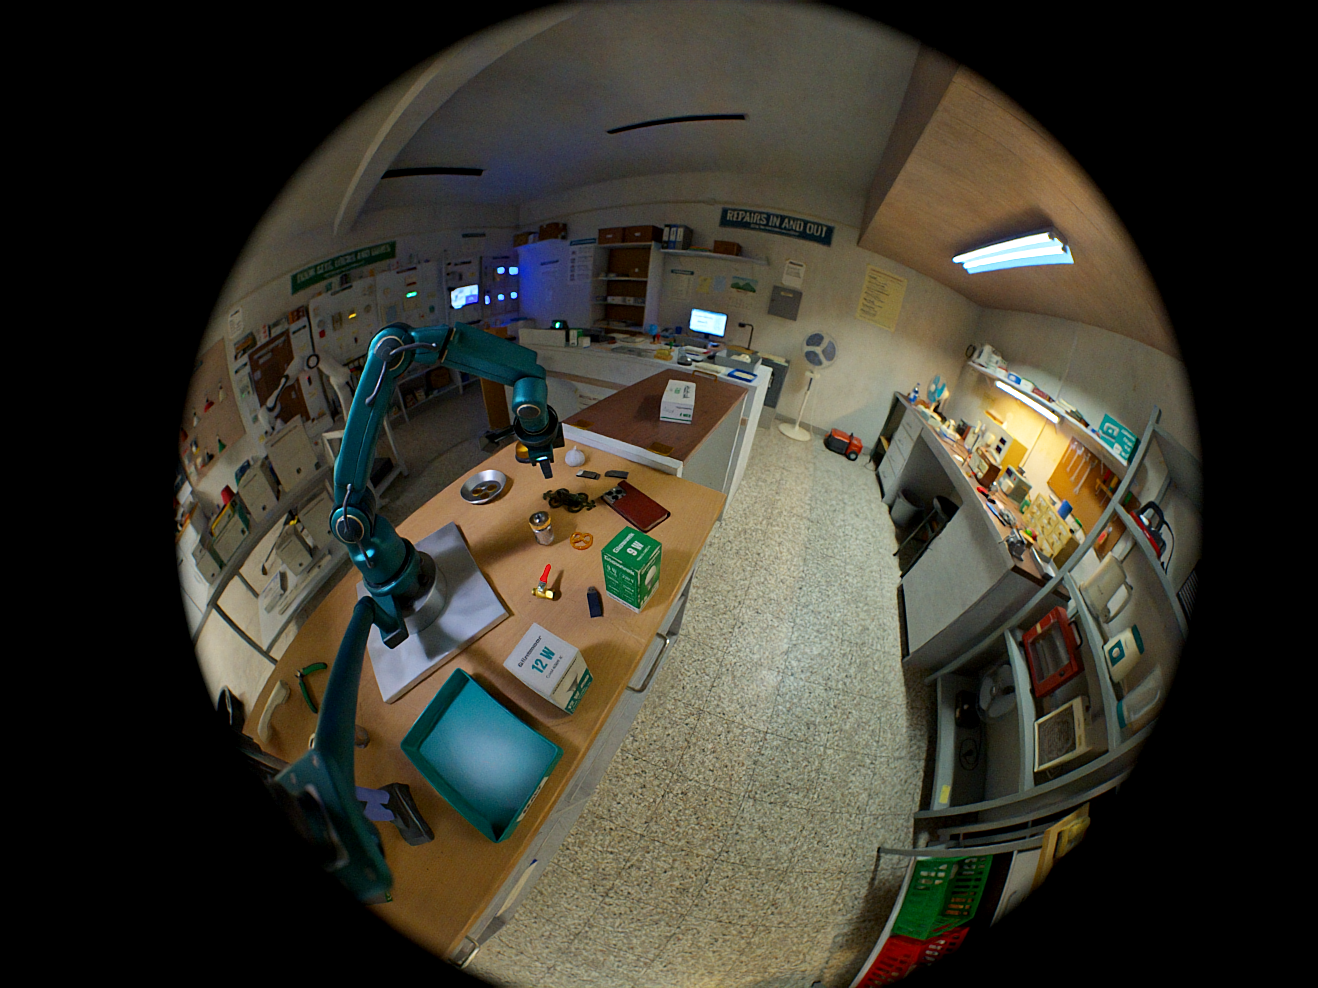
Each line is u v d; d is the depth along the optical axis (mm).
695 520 637
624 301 3035
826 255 2125
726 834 633
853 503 2339
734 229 2284
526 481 656
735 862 531
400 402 2321
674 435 874
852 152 871
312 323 822
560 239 2751
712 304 2925
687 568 539
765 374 1573
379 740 167
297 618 594
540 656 267
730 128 976
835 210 1759
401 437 2231
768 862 522
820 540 1930
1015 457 1187
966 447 1678
